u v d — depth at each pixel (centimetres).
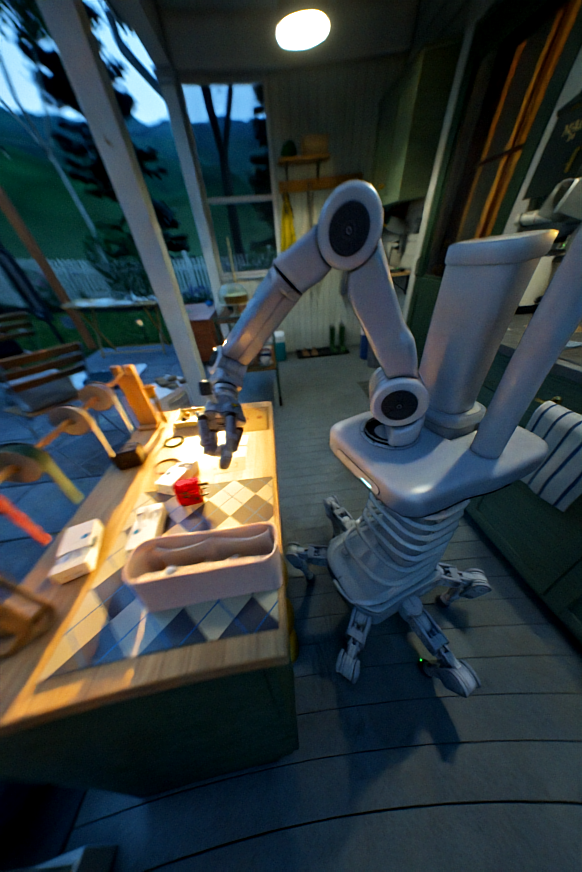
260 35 242.2
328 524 148.9
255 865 77.2
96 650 42.8
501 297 48.1
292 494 168.4
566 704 95.1
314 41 184.7
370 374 308.1
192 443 84.3
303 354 371.9
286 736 70.1
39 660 43.2
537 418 91.3
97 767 59.1
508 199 161.3
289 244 306.0
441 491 50.5
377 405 55.5
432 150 219.2
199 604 46.0
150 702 43.7
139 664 41.0
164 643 42.4
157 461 78.2
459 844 78.0
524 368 45.2
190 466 71.3
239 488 66.7
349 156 285.0
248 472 71.6
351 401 260.2
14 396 165.5
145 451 82.6
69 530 57.1
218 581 43.1
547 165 136.1
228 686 44.8
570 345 96.4
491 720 91.9
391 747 88.0
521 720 92.1
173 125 260.8
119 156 132.7
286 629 42.6
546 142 143.8
